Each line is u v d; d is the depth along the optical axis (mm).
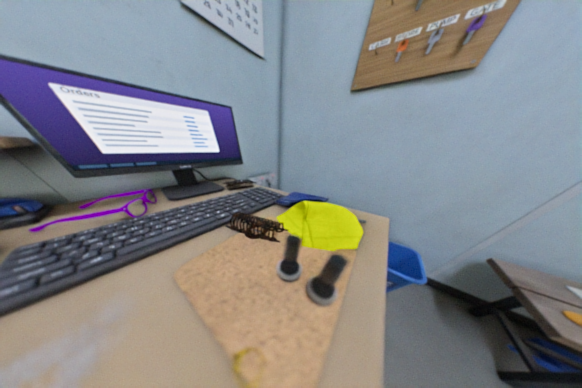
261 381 88
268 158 861
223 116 405
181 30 373
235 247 202
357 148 638
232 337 108
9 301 122
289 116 756
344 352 103
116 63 318
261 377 89
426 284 762
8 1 221
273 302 132
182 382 89
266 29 538
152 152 326
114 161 290
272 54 599
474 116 414
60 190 331
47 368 93
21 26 235
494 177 447
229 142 447
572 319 327
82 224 255
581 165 356
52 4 245
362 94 537
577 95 320
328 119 650
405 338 546
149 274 161
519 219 459
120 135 282
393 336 551
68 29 264
